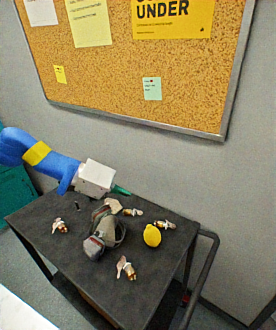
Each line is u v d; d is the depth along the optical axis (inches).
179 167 30.62
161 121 27.51
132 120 30.42
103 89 30.88
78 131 42.21
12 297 25.25
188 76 22.18
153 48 22.88
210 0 17.61
